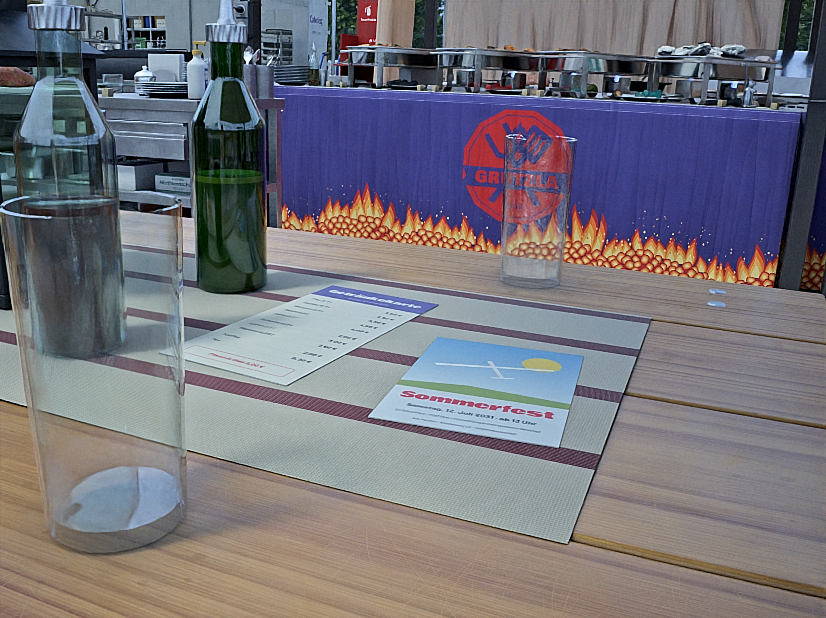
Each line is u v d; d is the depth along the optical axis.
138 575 0.293
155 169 3.055
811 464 0.399
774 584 0.302
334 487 0.362
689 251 3.881
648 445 0.416
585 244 4.070
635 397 0.480
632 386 0.497
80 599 0.277
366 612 0.278
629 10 6.406
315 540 0.320
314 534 0.325
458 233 4.313
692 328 0.620
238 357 0.513
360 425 0.423
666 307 0.676
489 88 4.067
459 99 4.131
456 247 4.338
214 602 0.280
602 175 3.949
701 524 0.341
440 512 0.344
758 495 0.367
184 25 11.948
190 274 0.719
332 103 4.412
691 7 6.183
